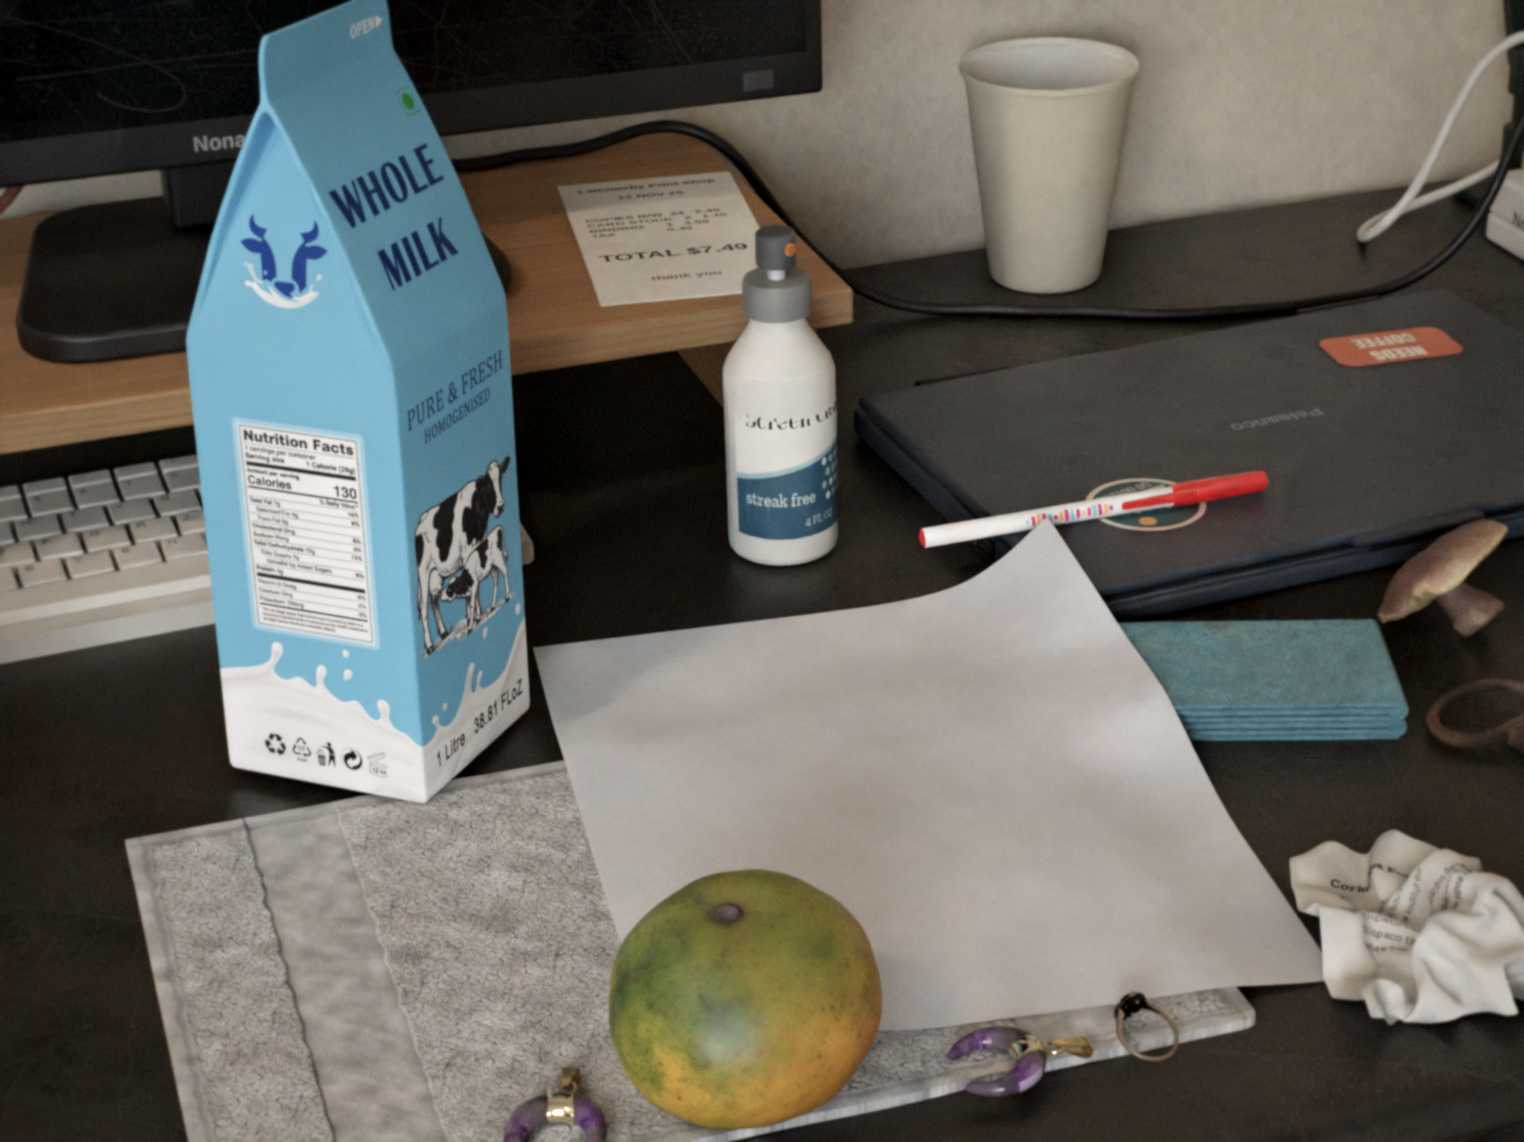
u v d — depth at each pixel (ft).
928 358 4.353
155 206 4.055
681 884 3.039
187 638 3.603
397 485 3.030
